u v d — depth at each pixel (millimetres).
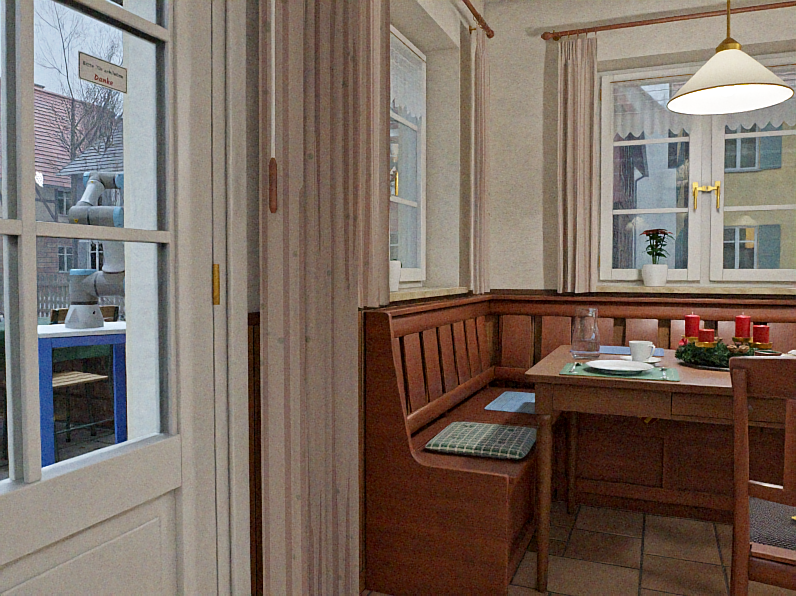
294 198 1426
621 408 1936
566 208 3177
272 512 1453
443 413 2675
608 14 3139
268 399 1446
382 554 2053
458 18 2969
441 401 2542
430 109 3054
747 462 1341
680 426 2632
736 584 1371
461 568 1947
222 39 1384
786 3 2742
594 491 2779
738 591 1367
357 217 1673
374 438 2050
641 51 3085
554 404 2017
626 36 3110
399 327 2218
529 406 2876
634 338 3090
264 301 1442
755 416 1788
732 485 2579
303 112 1412
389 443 2029
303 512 1447
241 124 1424
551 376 1977
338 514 1622
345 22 1615
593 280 3115
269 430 1448
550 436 2032
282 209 1430
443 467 1965
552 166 3275
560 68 3149
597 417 2735
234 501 1423
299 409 1440
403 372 2376
